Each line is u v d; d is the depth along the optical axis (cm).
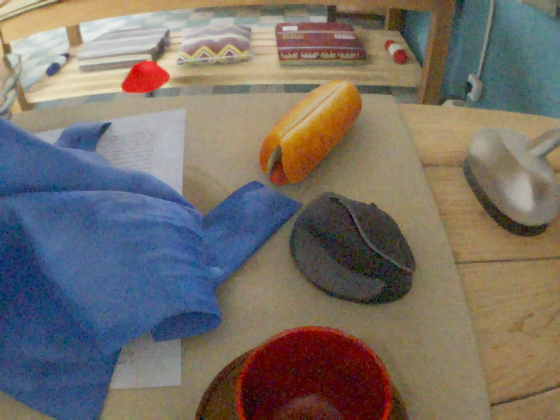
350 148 42.2
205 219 35.2
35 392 23.6
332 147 38.5
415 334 27.4
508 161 34.7
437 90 180.5
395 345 26.9
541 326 28.1
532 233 34.6
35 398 23.4
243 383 17.6
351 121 40.1
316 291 30.3
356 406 21.9
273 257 32.6
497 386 25.1
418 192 37.5
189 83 191.5
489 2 129.7
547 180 32.8
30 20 154.4
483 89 148.5
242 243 33.3
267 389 22.2
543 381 24.7
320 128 36.3
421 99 186.1
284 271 31.6
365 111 47.3
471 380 24.6
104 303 24.2
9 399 23.4
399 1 153.3
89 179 29.4
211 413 23.4
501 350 27.1
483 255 33.6
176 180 39.2
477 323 29.0
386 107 47.9
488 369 26.2
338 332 19.1
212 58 198.5
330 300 29.7
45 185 28.3
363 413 21.2
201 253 28.5
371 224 26.7
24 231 27.3
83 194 26.8
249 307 29.5
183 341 27.6
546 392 24.1
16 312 25.5
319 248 30.0
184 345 27.4
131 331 23.6
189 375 25.8
